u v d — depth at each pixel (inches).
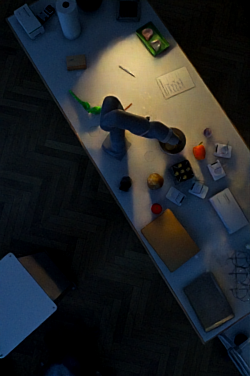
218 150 77.86
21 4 119.18
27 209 110.59
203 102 79.75
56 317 106.62
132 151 78.32
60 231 109.79
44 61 80.86
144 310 106.96
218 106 79.64
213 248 75.79
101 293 107.54
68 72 80.54
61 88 80.06
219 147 77.94
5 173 111.96
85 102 77.51
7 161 112.43
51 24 82.01
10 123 113.95
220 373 104.67
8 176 111.84
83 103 78.62
